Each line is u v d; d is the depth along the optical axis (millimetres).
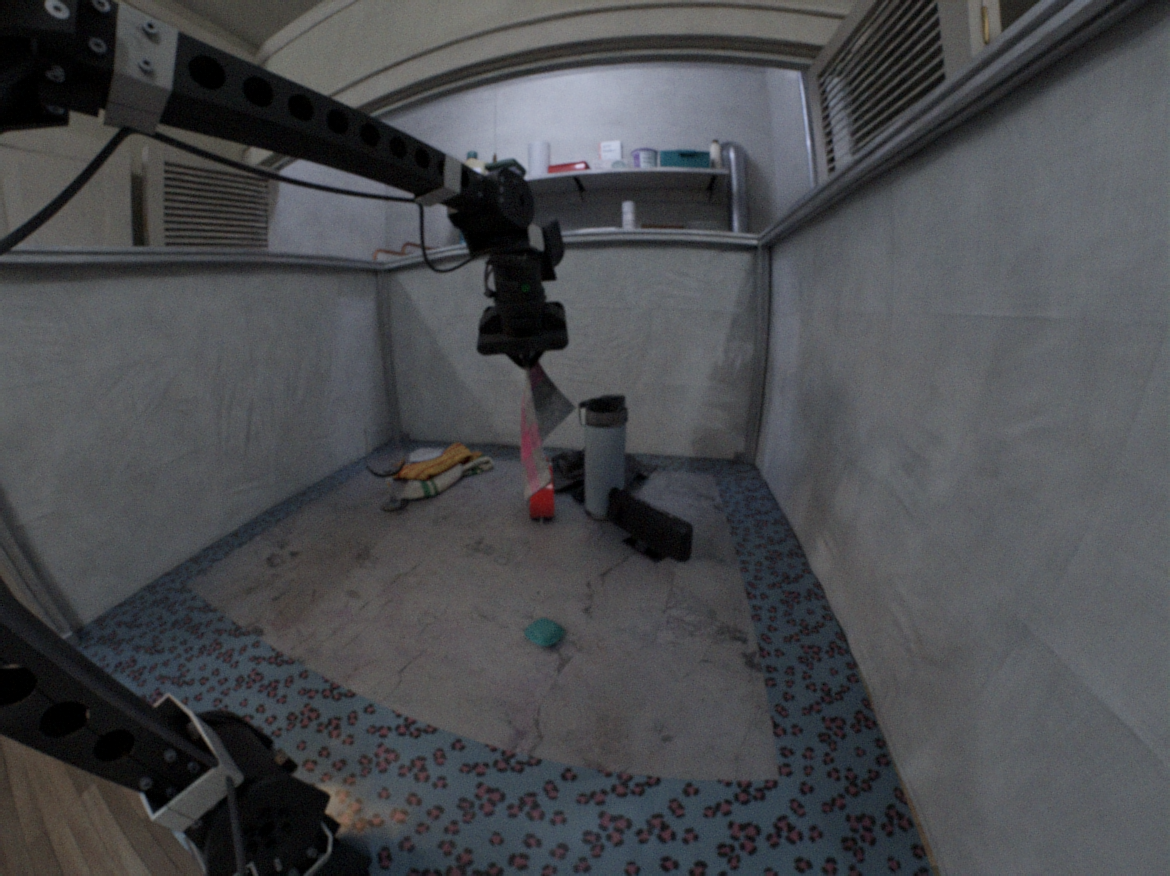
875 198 328
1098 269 85
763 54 565
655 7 541
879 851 149
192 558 540
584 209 1688
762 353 926
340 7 633
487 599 536
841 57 428
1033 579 136
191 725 109
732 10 502
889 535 349
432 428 1288
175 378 504
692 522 740
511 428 1214
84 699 59
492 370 1163
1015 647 137
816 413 606
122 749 74
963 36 179
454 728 325
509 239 373
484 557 641
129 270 358
